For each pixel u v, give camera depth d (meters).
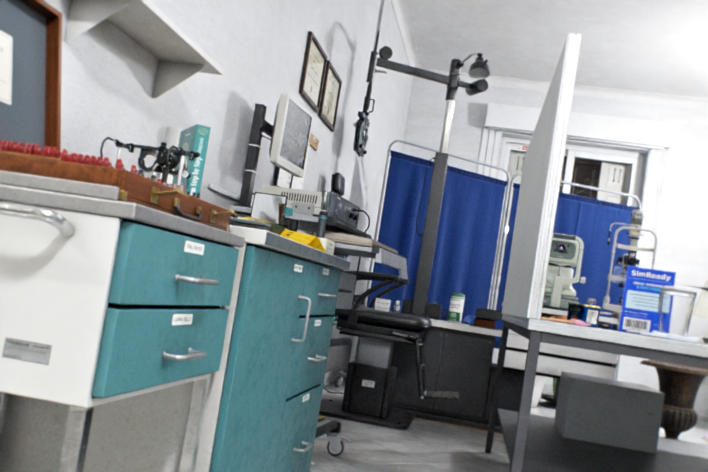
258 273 1.623
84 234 1.068
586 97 7.846
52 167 1.100
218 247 1.415
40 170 1.103
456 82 5.155
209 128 1.847
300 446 2.317
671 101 7.701
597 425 3.341
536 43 6.793
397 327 4.344
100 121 2.017
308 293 2.123
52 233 1.075
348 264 2.534
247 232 1.570
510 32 6.626
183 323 1.299
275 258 1.737
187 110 2.553
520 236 3.257
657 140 7.577
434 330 4.892
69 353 1.057
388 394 4.433
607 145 7.767
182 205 1.291
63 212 1.075
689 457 3.339
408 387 4.886
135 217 1.061
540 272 2.198
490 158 7.923
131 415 1.581
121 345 1.084
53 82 1.603
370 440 3.830
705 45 6.243
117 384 1.089
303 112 3.276
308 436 2.416
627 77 7.322
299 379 2.169
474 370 4.832
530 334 2.193
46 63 1.609
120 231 1.067
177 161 1.739
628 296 3.659
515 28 6.515
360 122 4.900
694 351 2.117
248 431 1.725
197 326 1.367
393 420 4.415
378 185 6.864
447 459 3.657
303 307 2.088
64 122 1.854
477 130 7.988
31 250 1.078
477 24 6.559
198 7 2.520
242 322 1.564
